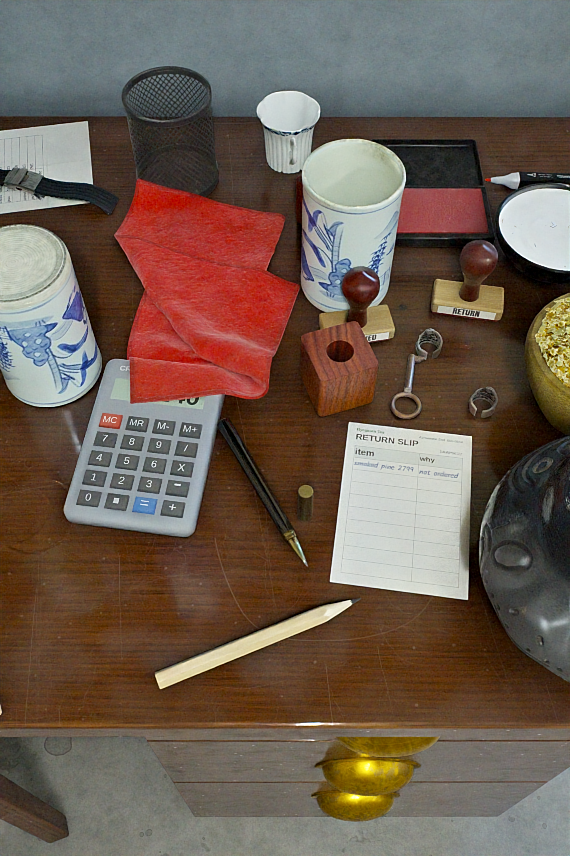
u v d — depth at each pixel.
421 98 0.891
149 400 0.668
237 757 0.795
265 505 0.631
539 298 0.755
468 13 0.811
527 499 0.541
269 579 0.608
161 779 1.226
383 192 0.702
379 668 0.573
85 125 0.884
